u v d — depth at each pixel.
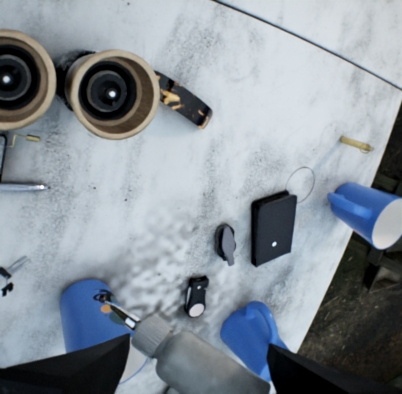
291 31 0.405
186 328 0.533
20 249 0.359
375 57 0.488
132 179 0.388
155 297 0.476
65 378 0.096
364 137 0.548
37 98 0.204
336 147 0.524
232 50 0.379
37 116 0.185
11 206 0.336
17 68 0.186
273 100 0.433
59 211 0.363
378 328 2.881
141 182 0.395
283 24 0.394
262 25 0.382
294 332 0.698
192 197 0.436
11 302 0.377
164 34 0.338
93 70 0.214
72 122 0.332
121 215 0.400
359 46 0.464
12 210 0.338
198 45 0.359
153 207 0.416
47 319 0.410
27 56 0.192
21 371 0.095
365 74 0.492
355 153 0.553
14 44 0.185
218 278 0.519
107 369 0.132
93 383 0.117
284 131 0.462
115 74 0.225
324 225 0.590
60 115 0.324
